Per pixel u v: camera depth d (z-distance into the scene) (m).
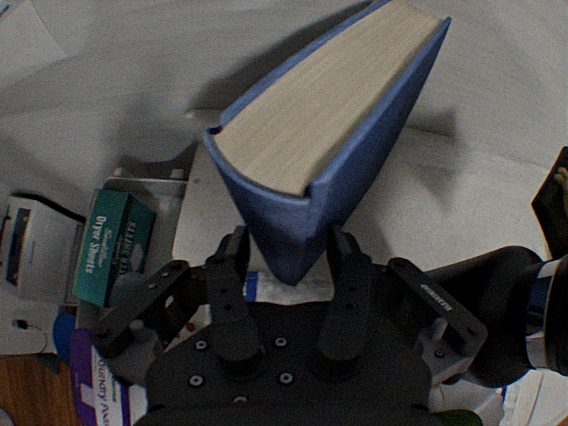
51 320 1.008
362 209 0.314
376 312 0.209
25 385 0.942
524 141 0.231
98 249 0.338
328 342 0.063
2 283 0.602
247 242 0.153
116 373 0.071
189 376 0.061
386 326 0.181
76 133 0.354
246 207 0.089
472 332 0.064
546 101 0.155
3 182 0.673
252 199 0.076
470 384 0.220
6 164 0.490
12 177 0.602
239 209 0.106
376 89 0.084
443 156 0.299
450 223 0.303
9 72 0.178
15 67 0.175
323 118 0.080
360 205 0.316
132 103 0.288
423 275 0.099
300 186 0.072
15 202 0.704
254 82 0.251
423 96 0.227
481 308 0.082
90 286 0.321
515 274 0.078
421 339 0.076
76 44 0.178
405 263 0.106
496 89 0.180
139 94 0.272
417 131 0.277
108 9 0.148
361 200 0.318
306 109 0.081
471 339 0.062
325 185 0.071
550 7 0.059
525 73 0.142
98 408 0.251
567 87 0.118
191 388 0.057
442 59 0.175
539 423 0.164
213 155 0.074
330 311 0.078
